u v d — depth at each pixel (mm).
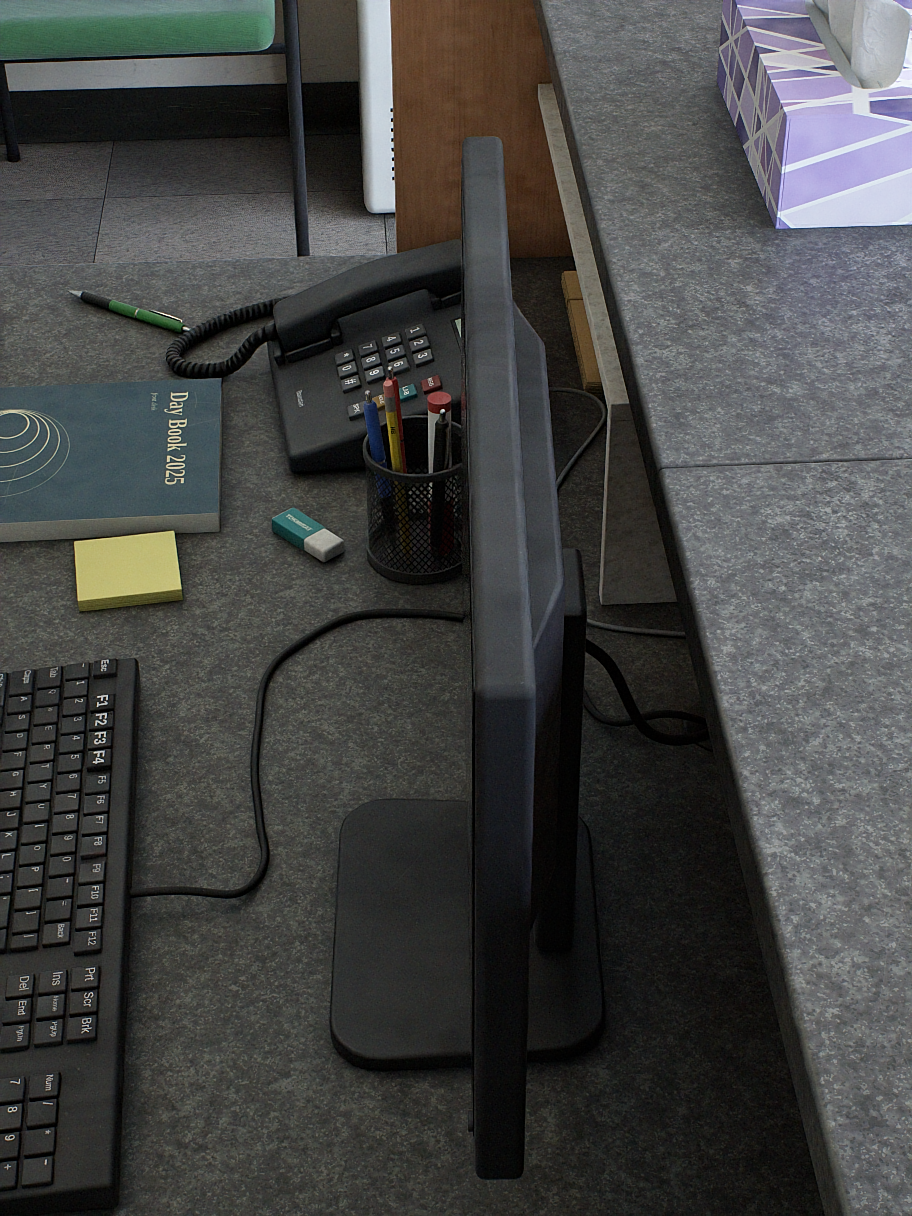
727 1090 1149
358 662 1452
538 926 1202
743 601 965
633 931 1246
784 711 902
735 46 1369
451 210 1895
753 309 1186
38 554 1557
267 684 1429
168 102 3830
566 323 1833
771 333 1164
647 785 1350
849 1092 735
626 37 1507
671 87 1435
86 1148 1092
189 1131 1128
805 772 870
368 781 1353
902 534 1008
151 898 1269
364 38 3390
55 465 1621
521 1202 1091
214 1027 1187
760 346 1152
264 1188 1098
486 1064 932
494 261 1075
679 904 1264
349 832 1297
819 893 814
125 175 3745
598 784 1351
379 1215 1084
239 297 1872
